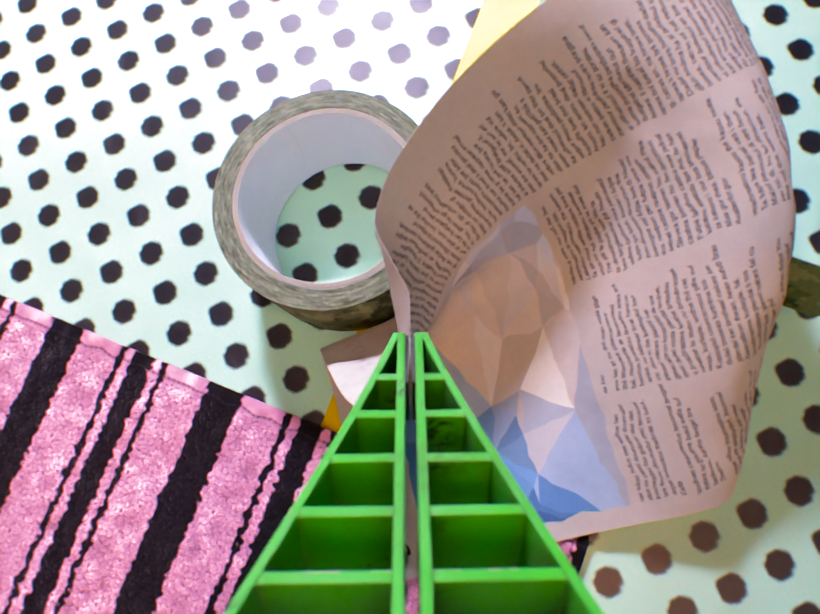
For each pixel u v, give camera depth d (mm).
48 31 338
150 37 330
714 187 208
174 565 264
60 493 276
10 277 306
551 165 232
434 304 246
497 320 274
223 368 286
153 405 280
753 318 210
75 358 289
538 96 217
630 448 242
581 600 107
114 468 276
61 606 264
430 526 121
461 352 275
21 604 266
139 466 275
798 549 246
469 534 128
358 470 138
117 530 270
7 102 330
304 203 300
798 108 287
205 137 313
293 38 321
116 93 324
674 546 251
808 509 249
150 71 325
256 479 269
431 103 305
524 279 268
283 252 295
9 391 289
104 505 272
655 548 252
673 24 204
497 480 136
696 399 224
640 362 235
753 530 250
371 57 314
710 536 251
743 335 212
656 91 209
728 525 251
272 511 265
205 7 331
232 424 275
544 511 254
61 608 264
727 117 204
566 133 225
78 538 270
